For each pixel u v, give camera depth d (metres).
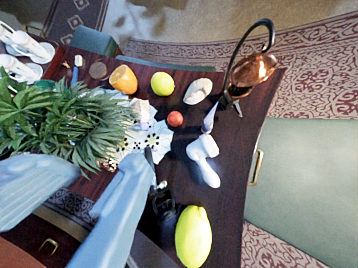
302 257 0.662
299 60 0.893
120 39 1.505
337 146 0.397
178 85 0.398
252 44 1.017
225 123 0.317
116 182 0.069
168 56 1.251
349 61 0.828
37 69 0.566
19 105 0.224
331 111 0.776
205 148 0.244
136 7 1.535
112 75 0.403
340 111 0.769
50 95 0.246
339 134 0.405
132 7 1.553
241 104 0.320
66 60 0.572
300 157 0.403
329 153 0.395
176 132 0.351
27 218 1.054
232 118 0.316
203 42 1.164
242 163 0.281
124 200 0.062
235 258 0.249
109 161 0.347
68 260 0.837
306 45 0.909
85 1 1.765
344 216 0.362
